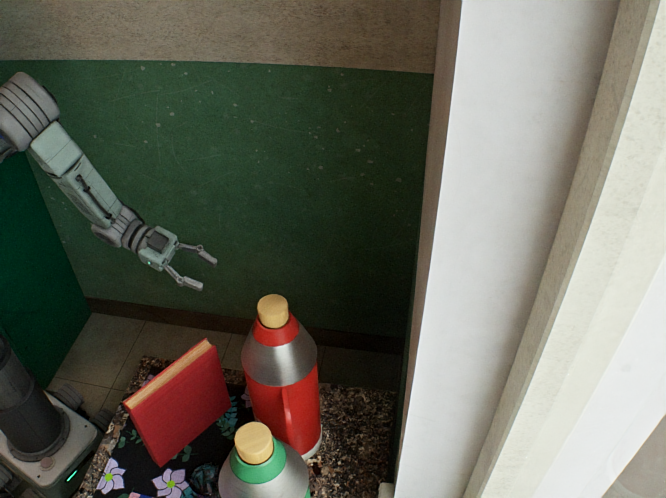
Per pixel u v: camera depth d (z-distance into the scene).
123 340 2.313
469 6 0.350
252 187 1.824
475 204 0.452
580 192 0.391
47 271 2.075
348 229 1.873
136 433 1.091
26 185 1.900
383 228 1.845
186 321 2.345
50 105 0.844
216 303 2.245
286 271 2.054
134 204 1.964
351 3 1.381
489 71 0.376
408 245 1.874
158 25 1.501
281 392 0.884
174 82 1.613
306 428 0.983
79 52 1.594
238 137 1.705
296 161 1.728
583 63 0.360
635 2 0.297
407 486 0.798
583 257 0.392
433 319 0.549
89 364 2.214
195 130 1.714
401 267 1.945
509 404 0.557
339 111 1.590
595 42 0.349
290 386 0.878
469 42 0.366
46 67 1.643
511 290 0.507
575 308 0.426
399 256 1.913
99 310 2.412
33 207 1.953
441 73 0.729
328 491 1.003
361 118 1.593
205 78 1.588
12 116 0.806
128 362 2.225
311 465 1.043
